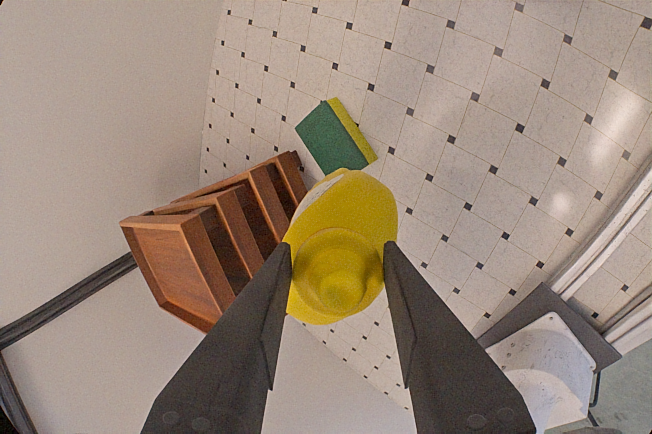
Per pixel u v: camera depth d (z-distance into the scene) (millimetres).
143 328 628
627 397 997
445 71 360
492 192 385
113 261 676
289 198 546
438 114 388
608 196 292
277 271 133
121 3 358
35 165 386
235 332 95
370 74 418
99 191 544
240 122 605
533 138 329
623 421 1041
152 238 517
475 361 81
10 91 298
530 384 309
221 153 679
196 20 495
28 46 287
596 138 281
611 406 1058
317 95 480
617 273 308
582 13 234
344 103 459
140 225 466
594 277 332
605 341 309
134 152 570
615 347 305
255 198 498
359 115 453
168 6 430
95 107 438
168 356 608
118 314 624
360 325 635
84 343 541
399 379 638
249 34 506
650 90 221
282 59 490
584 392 287
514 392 68
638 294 293
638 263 285
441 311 105
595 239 294
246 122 595
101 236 608
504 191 375
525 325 380
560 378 289
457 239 440
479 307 458
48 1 276
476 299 457
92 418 444
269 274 129
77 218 525
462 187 407
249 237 437
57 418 418
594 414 1127
